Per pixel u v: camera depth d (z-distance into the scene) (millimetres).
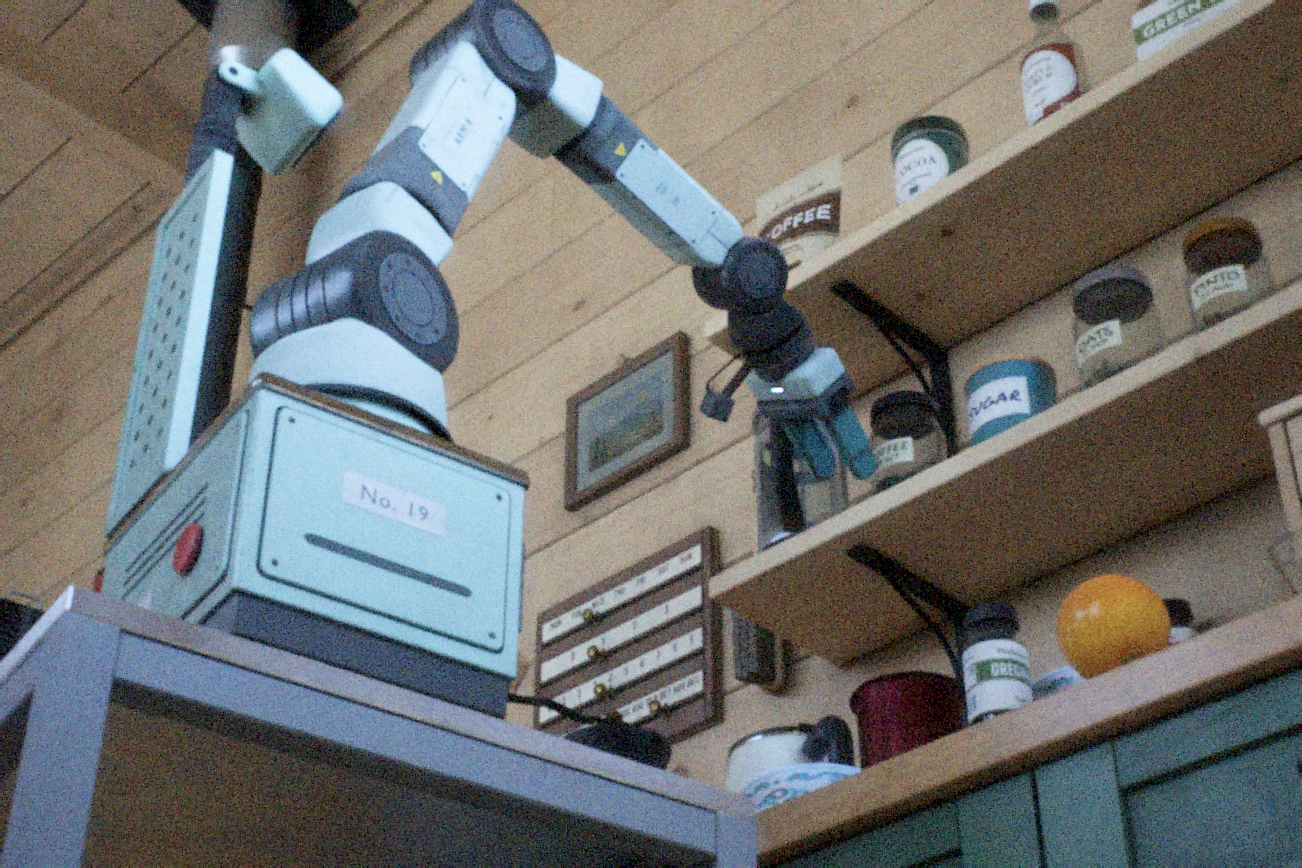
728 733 2291
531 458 2799
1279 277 1994
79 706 1041
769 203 2405
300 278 1483
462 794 1177
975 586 2066
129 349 3950
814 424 2031
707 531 2437
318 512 1287
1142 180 2059
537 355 2896
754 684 2248
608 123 1830
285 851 1316
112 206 4161
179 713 1094
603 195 1884
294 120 1704
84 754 1030
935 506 1944
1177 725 1303
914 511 1951
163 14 3814
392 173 1564
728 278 1901
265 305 1495
